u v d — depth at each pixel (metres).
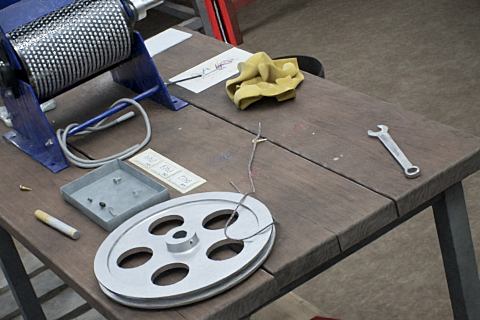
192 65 2.622
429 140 2.051
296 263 1.840
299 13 5.061
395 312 3.052
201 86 2.506
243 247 1.904
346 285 3.218
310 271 1.861
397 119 2.150
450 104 3.979
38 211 2.165
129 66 2.530
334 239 1.867
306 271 1.855
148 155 2.279
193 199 2.021
